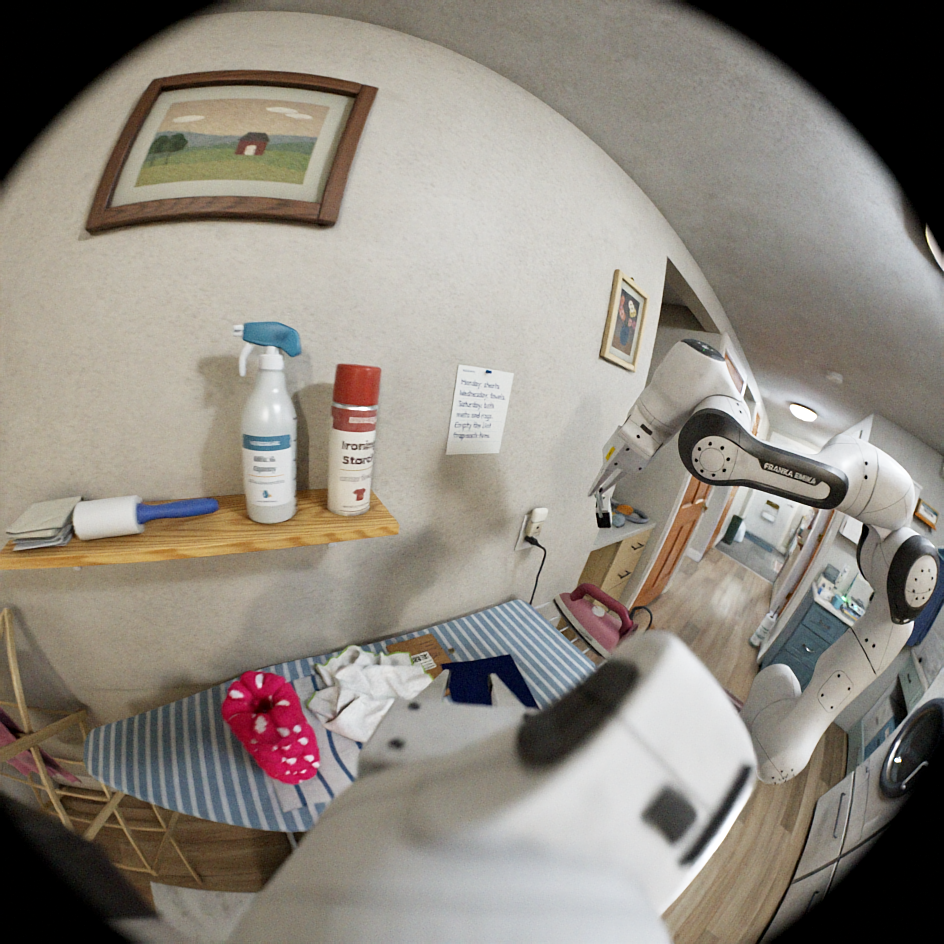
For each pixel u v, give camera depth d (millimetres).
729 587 2794
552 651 771
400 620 786
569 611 901
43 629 262
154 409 332
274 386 345
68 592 302
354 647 663
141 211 174
